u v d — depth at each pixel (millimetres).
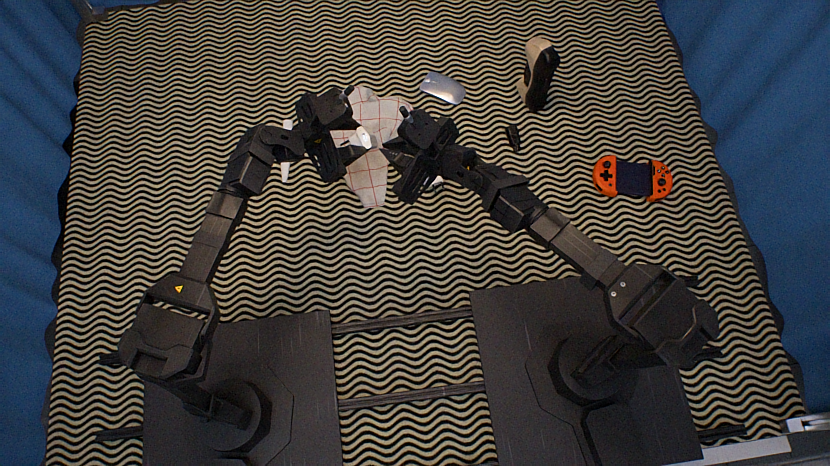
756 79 1173
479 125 1371
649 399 1108
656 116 1367
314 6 1518
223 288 1242
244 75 1443
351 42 1471
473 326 1197
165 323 744
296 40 1478
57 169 1320
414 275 1240
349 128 1024
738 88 1225
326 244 1272
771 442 1099
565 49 1445
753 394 1130
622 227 1267
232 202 821
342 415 1139
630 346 898
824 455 237
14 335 1108
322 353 1159
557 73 1419
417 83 1419
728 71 1248
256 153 833
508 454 1080
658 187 1267
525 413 1106
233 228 822
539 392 1111
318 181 1329
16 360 1082
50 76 1326
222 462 1038
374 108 1364
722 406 1124
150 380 744
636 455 1022
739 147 1239
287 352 1161
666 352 700
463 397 1145
